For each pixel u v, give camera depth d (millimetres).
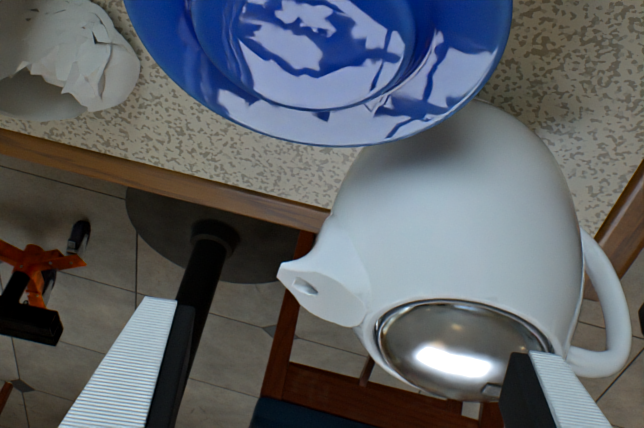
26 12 358
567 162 368
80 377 2424
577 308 284
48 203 1854
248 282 1848
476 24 231
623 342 299
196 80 271
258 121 278
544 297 269
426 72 248
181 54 265
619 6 309
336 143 276
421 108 257
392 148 309
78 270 2020
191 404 2376
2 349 2417
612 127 349
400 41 228
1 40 357
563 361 78
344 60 237
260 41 240
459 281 267
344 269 285
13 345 2382
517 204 280
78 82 362
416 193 284
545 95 346
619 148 356
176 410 71
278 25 234
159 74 390
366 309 285
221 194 439
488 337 267
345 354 1998
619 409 1886
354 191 305
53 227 1916
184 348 73
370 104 262
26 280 1855
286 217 440
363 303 283
